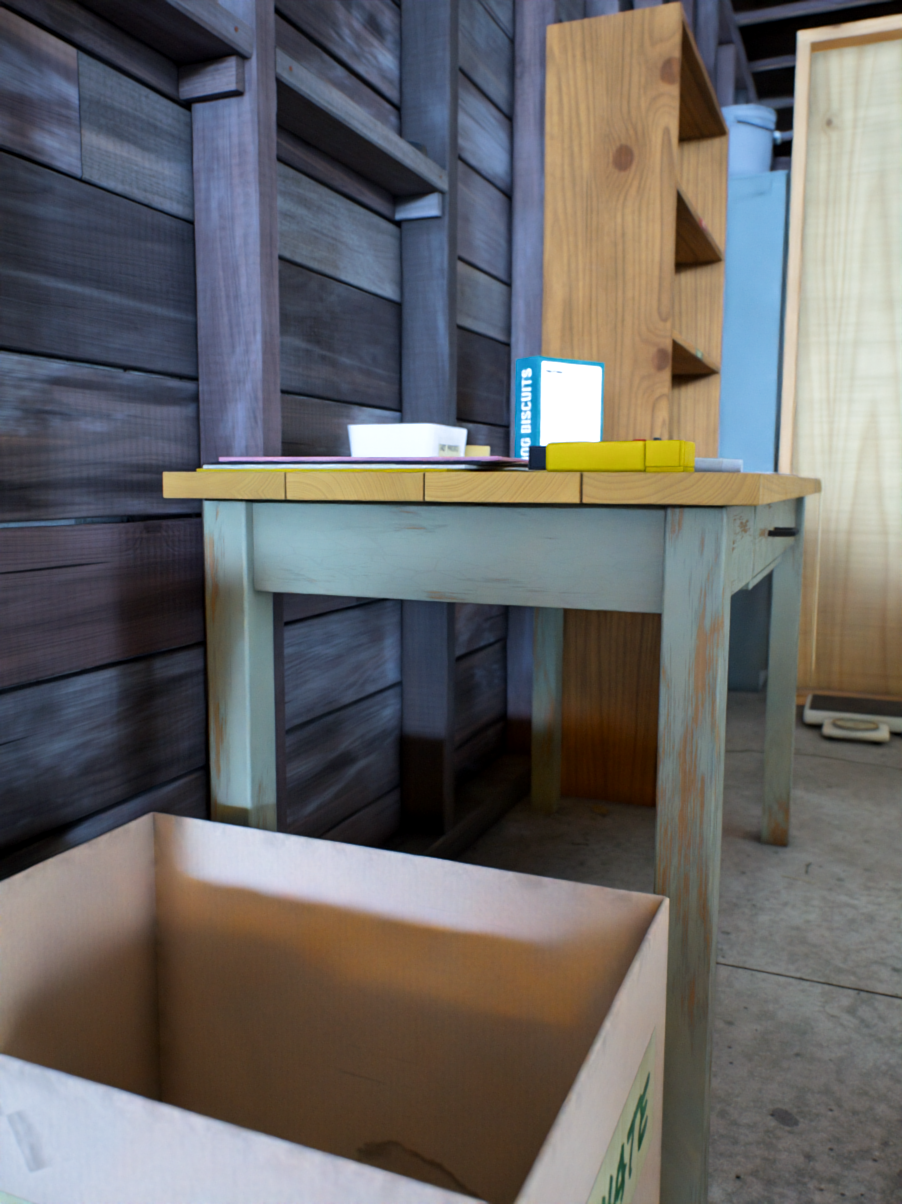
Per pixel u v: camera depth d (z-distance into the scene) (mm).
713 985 951
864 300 3212
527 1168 915
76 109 1065
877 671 3320
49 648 1069
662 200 2131
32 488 1038
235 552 1068
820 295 3262
